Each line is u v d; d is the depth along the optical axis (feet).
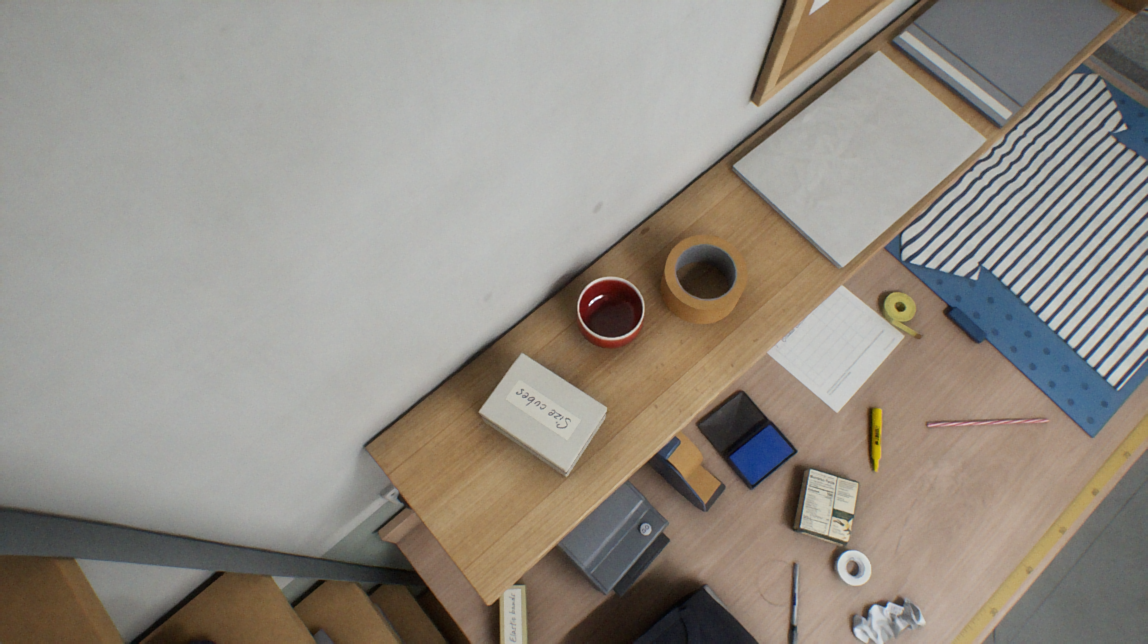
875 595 4.032
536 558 2.664
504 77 1.698
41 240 1.145
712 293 3.029
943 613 3.996
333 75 1.330
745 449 4.269
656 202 3.114
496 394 2.708
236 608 2.663
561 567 4.085
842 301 4.644
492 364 2.921
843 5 2.810
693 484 4.132
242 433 2.088
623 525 3.764
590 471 2.772
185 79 1.119
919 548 4.119
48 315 1.267
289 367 1.998
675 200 3.184
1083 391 4.420
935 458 4.297
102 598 2.227
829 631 3.968
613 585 3.708
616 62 2.006
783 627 3.976
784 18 2.518
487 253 2.326
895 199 3.146
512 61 1.674
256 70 1.203
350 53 1.319
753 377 4.470
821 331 4.573
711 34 2.287
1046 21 3.498
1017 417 4.381
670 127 2.611
